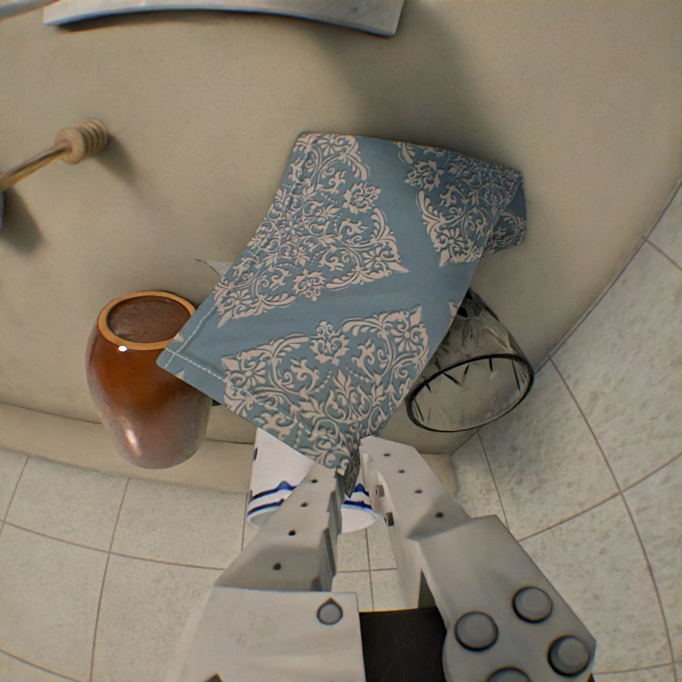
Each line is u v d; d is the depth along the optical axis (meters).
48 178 0.143
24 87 0.099
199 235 0.187
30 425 0.305
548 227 0.194
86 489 0.302
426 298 0.137
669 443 0.164
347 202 0.154
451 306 0.143
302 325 0.130
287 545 0.064
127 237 0.181
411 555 0.057
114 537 0.278
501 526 0.051
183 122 0.138
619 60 0.108
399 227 0.147
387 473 0.087
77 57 0.099
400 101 0.140
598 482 0.218
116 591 0.241
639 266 0.204
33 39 0.082
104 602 0.228
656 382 0.183
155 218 0.175
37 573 0.216
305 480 0.088
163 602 0.250
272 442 0.179
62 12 0.073
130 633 0.216
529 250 0.208
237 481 0.348
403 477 0.084
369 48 0.120
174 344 0.131
